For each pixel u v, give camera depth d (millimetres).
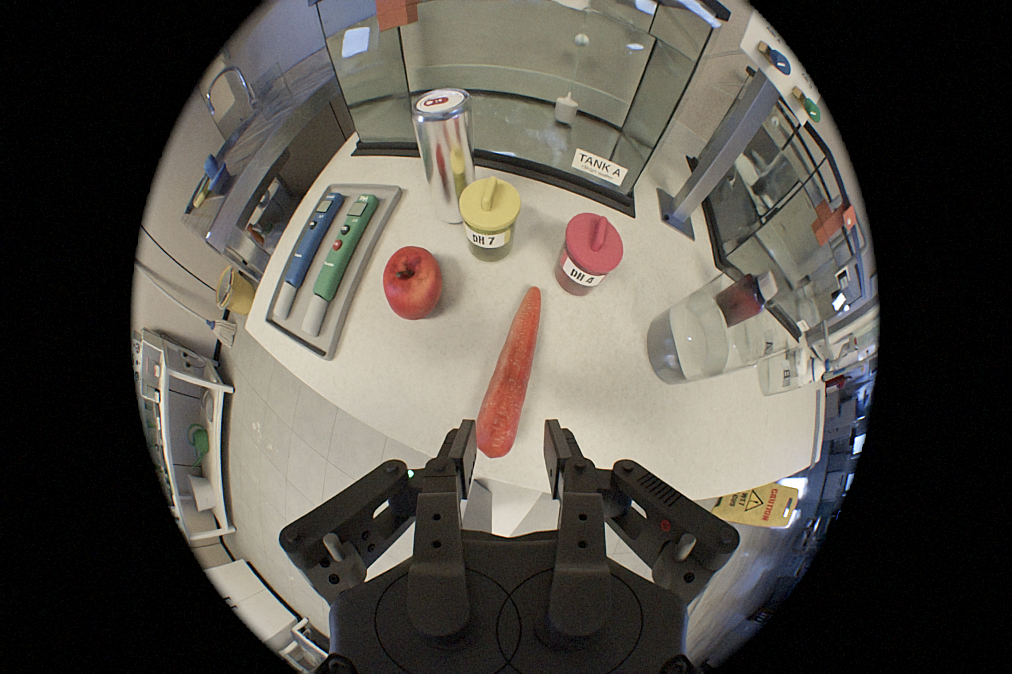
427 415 221
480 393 230
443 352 240
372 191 294
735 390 240
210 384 560
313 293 246
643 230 302
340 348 233
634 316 262
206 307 672
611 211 306
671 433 223
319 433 843
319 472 785
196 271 512
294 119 211
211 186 124
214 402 606
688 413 230
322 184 307
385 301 251
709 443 218
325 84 229
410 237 276
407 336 242
